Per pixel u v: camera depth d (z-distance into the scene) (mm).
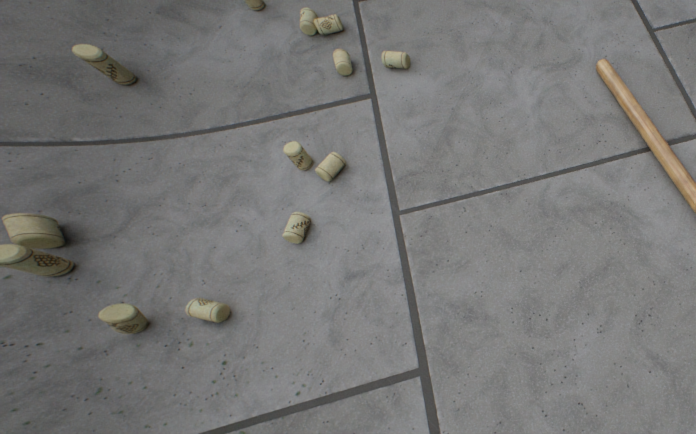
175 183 706
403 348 596
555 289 623
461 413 561
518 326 603
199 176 711
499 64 792
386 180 703
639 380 572
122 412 574
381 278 637
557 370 579
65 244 665
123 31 822
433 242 656
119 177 709
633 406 560
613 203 676
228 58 808
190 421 566
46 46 799
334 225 672
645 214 668
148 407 574
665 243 648
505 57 798
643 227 659
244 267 647
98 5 839
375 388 578
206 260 653
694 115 741
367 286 632
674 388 567
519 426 554
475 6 852
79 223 678
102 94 770
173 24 834
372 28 834
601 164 706
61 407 580
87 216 682
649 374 575
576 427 552
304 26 812
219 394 578
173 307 625
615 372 576
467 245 653
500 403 565
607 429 550
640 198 679
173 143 735
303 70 797
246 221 677
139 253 659
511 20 835
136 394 581
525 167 706
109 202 692
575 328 600
